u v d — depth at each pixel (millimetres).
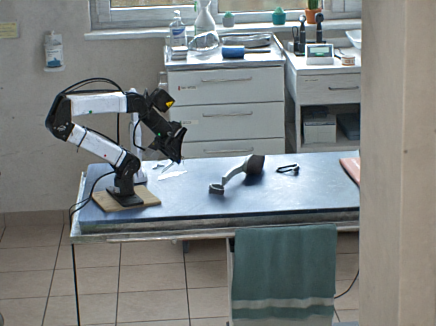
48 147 5245
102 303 4423
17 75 5127
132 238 3159
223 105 4697
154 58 5149
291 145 5036
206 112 4701
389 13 791
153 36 5076
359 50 5083
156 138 3382
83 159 5276
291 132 5050
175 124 3368
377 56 842
